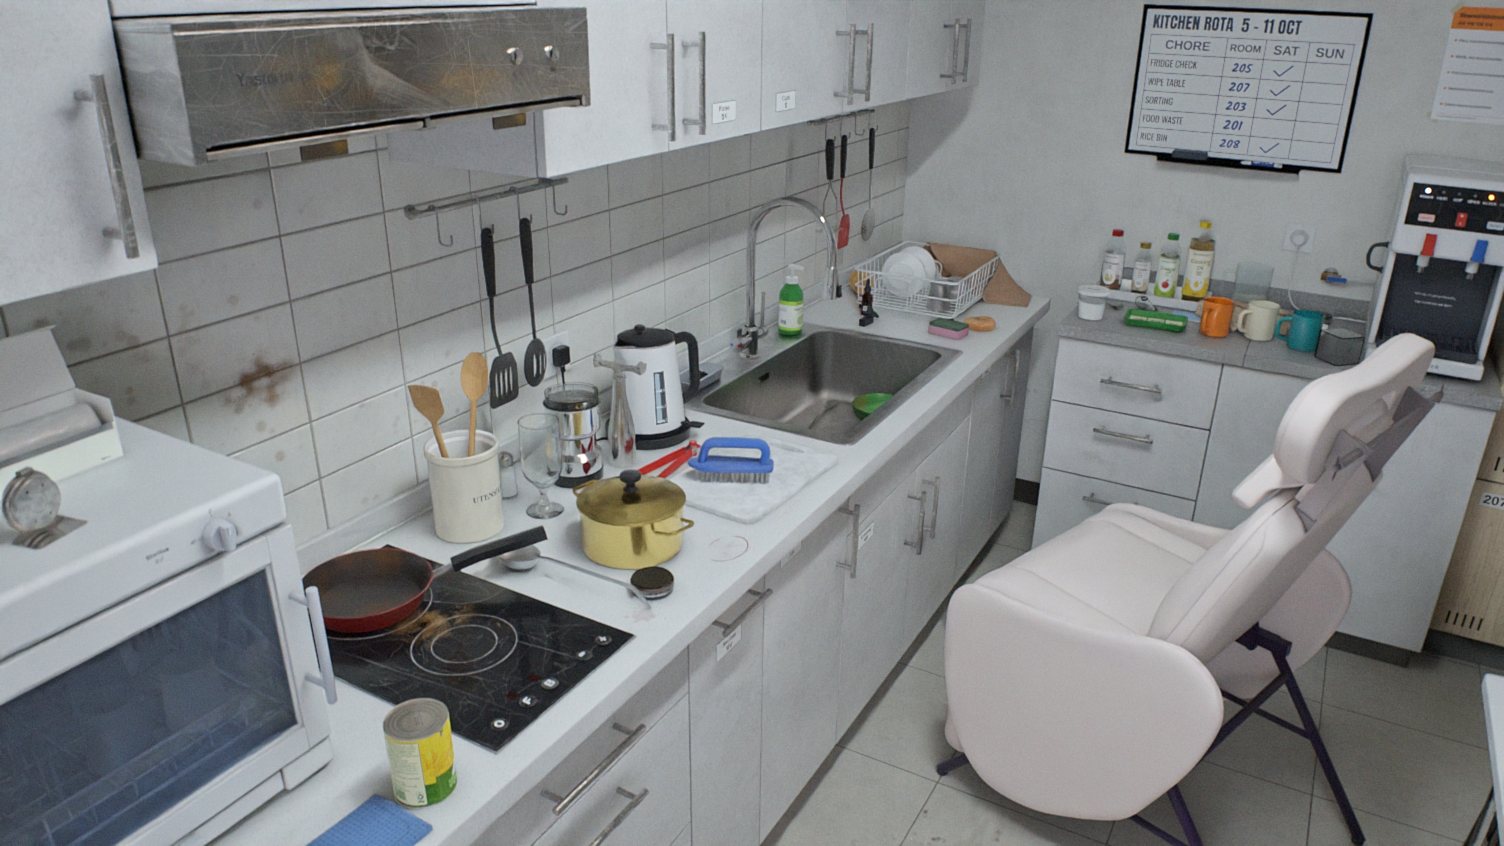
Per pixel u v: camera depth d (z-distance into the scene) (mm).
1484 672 2853
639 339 2090
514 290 1990
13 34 867
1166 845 2272
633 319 2355
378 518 1779
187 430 1450
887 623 2552
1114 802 2043
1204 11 2976
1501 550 2719
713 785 1853
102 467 1108
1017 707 2179
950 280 3075
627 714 1534
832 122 3029
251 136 991
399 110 1141
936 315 2941
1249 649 2331
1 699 884
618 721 1515
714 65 1832
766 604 1892
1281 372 2699
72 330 1279
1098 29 3147
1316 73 2886
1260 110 2990
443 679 1411
